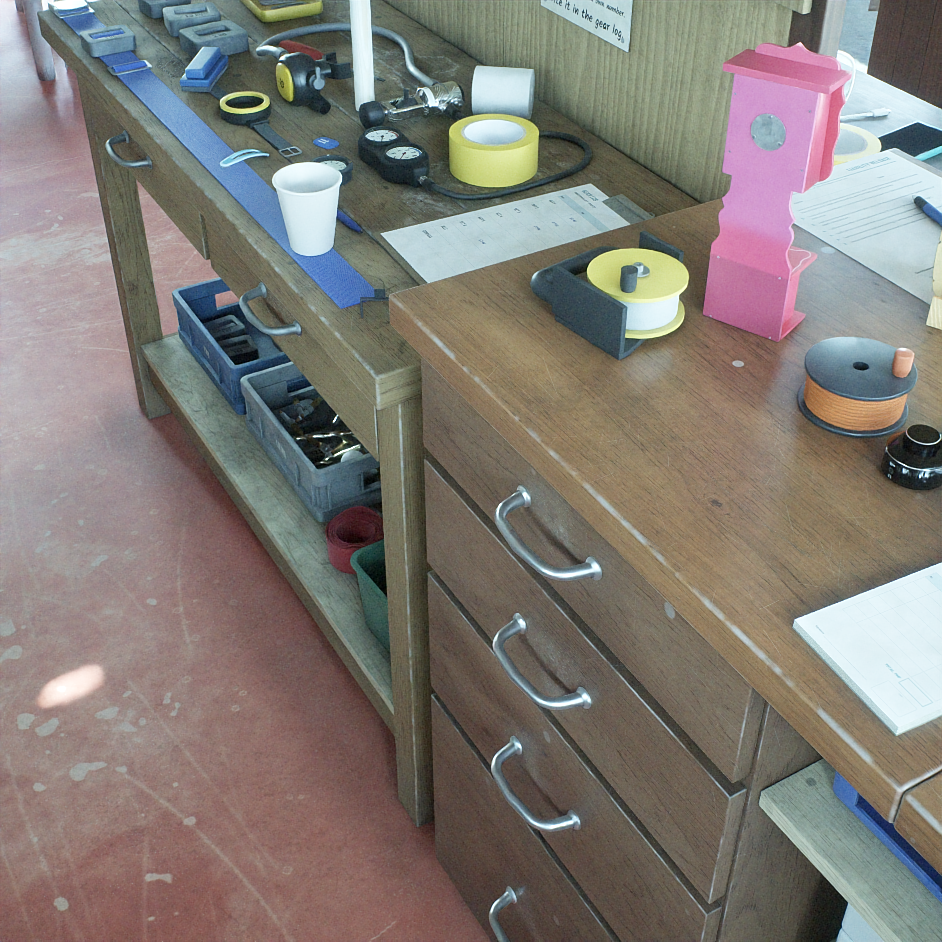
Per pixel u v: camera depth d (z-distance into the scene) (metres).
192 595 2.270
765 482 1.004
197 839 1.874
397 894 1.804
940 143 1.703
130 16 2.192
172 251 3.232
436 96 1.838
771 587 0.912
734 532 0.958
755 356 1.142
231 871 1.832
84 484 2.511
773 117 1.050
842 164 1.444
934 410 1.079
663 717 1.077
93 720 2.048
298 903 1.792
